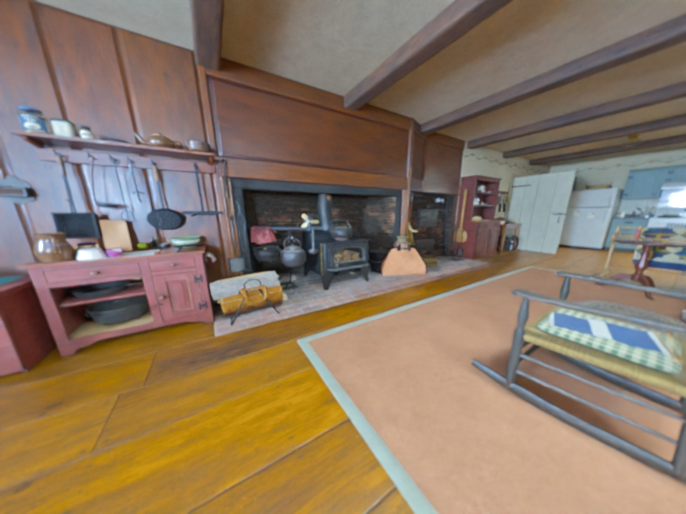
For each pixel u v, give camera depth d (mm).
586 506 605
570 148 4055
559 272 1162
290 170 2068
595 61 1604
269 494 638
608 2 1226
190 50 1559
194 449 760
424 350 1291
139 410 912
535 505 608
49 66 1262
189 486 658
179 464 715
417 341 1382
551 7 1254
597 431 772
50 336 1311
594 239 4617
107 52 1360
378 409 906
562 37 1471
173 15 1293
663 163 4253
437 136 3225
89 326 1417
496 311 1793
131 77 1434
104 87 1383
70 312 1359
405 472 686
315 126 2116
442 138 3290
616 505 607
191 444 777
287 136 2001
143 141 1420
